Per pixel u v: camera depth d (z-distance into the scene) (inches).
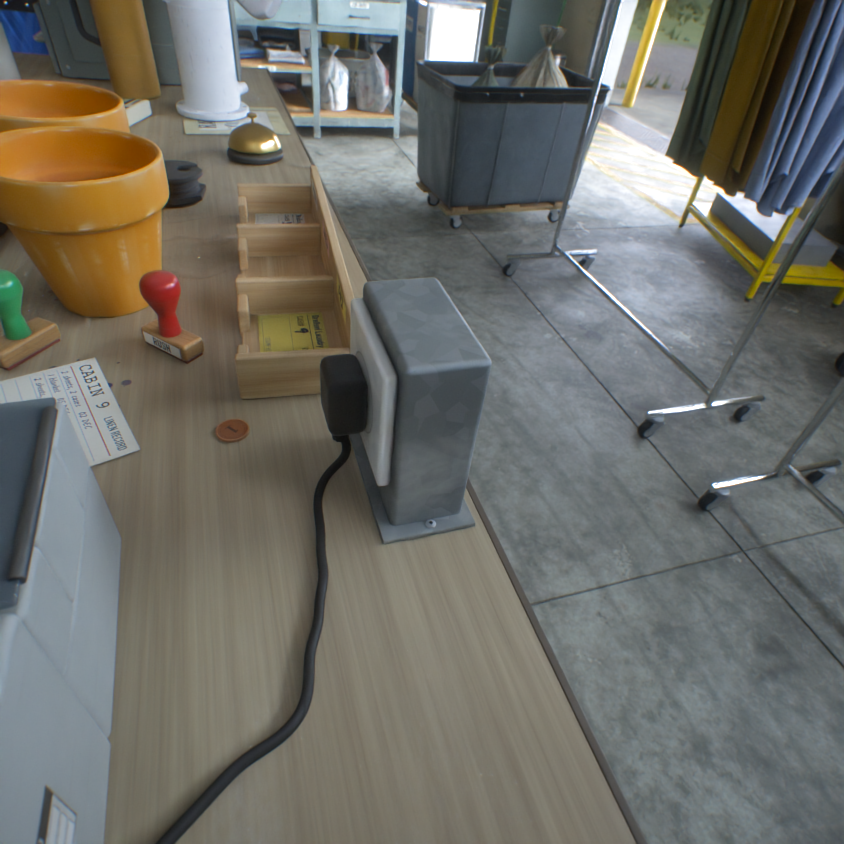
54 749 7.74
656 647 52.38
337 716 11.04
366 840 9.62
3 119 20.08
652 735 46.52
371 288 13.51
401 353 11.62
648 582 57.66
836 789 45.05
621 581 57.57
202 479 15.19
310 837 9.58
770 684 50.79
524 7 223.41
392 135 165.96
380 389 11.83
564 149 113.45
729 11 56.92
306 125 156.71
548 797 10.34
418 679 11.73
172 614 12.28
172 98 42.70
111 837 9.38
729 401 75.35
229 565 13.31
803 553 62.42
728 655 52.47
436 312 12.93
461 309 95.06
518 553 58.89
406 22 165.23
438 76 102.90
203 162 33.19
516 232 121.71
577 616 54.03
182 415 16.97
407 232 116.47
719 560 60.60
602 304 101.04
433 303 13.23
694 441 75.01
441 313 12.92
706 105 62.85
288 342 19.83
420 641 12.35
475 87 98.20
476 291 100.25
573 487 66.68
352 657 11.94
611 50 208.50
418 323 12.51
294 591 12.97
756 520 65.44
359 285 23.86
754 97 57.44
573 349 89.04
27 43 131.58
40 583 8.11
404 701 11.37
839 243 128.08
